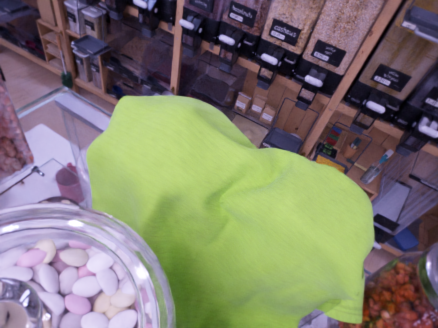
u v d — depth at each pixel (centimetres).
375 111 128.7
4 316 21.8
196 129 32.1
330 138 187.7
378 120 143.3
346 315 31.7
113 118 34.5
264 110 200.2
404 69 122.4
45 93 242.6
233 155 32.4
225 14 144.3
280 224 29.7
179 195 31.3
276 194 30.5
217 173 32.1
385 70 125.2
